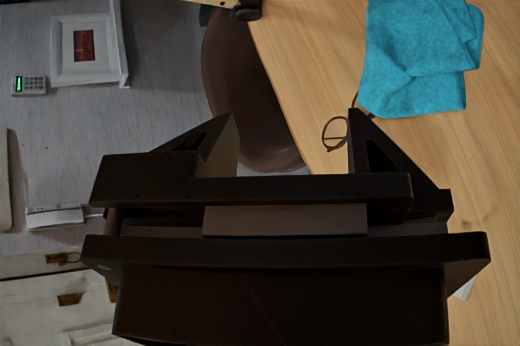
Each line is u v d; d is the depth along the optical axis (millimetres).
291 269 81
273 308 79
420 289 76
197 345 78
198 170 102
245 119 877
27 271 1039
